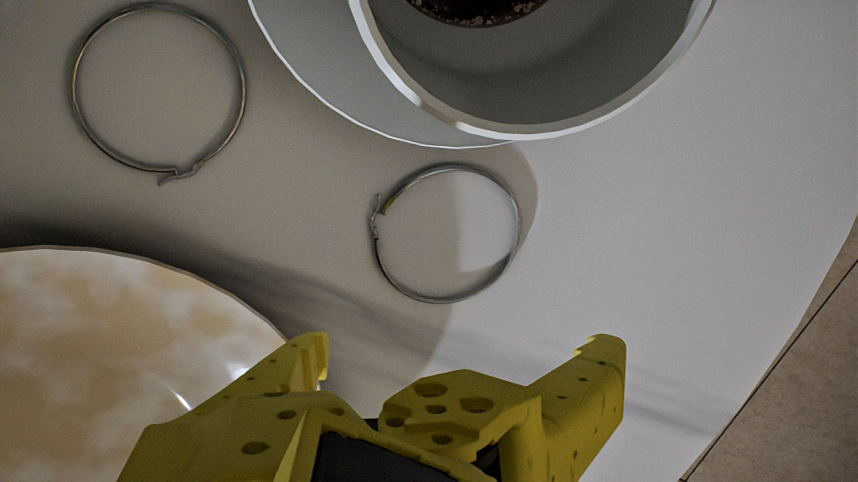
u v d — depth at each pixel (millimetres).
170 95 298
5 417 326
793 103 345
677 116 337
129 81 294
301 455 134
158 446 182
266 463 159
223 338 320
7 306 302
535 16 289
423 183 328
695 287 369
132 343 320
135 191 309
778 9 328
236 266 326
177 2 288
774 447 1411
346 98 292
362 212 328
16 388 323
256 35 296
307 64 286
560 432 194
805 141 352
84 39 285
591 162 338
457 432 167
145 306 311
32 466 336
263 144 311
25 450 333
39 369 322
